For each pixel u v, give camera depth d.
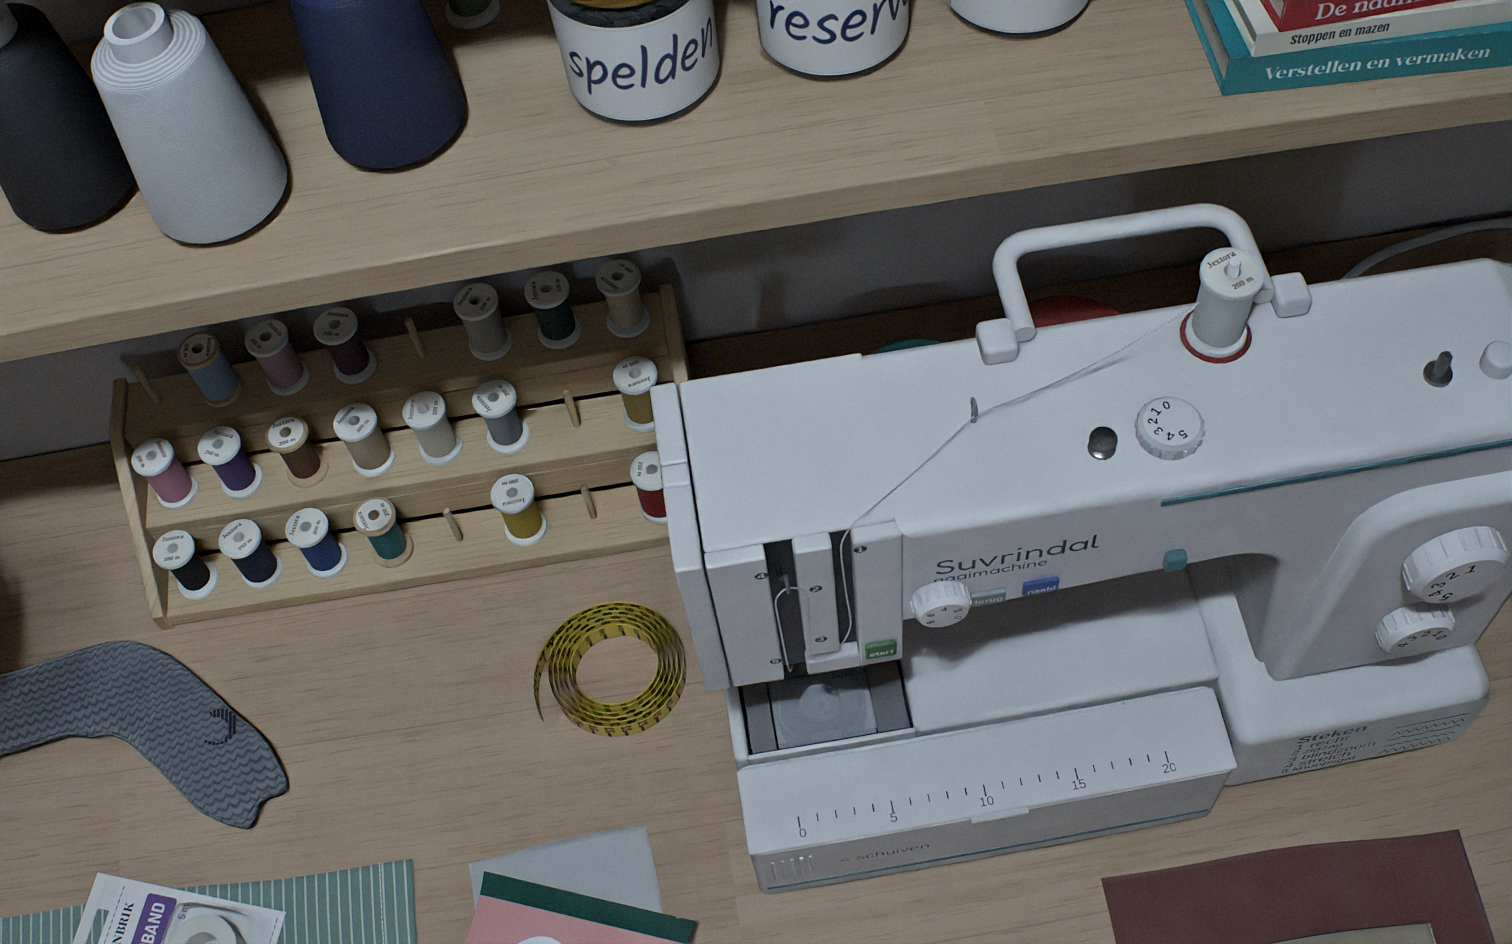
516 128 0.724
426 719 0.953
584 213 0.694
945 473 0.669
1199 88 0.708
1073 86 0.713
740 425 0.689
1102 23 0.734
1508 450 0.675
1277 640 0.813
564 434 0.990
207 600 0.991
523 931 0.861
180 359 0.938
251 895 0.898
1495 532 0.709
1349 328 0.693
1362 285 0.705
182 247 0.702
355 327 0.941
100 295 0.691
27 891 0.909
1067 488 0.661
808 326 1.087
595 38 0.669
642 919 0.864
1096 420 0.677
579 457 0.982
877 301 1.082
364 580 0.991
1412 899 0.848
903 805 0.816
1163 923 0.854
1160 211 0.718
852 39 0.699
